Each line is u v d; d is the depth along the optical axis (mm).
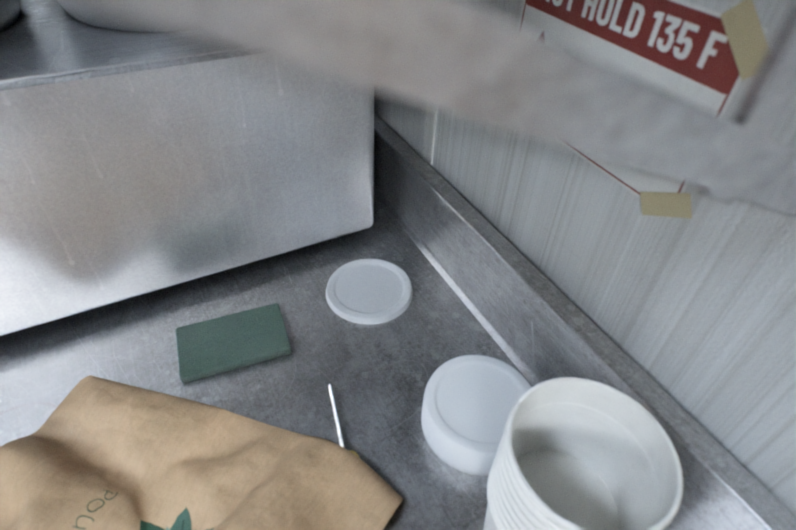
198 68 433
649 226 377
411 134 681
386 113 733
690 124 124
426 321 561
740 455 364
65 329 538
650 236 379
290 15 65
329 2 66
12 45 437
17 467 392
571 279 474
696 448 350
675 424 364
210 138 476
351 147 556
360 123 542
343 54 71
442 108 85
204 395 483
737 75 290
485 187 558
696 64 310
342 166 566
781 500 345
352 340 538
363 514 391
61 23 483
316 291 591
